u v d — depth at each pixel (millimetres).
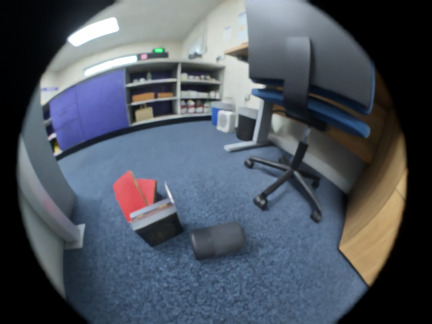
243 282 228
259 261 280
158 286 200
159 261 266
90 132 899
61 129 559
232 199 500
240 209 456
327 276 160
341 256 195
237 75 1204
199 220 407
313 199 388
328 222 356
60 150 699
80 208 330
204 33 1269
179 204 461
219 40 1112
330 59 79
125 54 1604
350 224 235
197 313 148
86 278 114
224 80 1448
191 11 743
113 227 320
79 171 564
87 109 730
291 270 233
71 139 735
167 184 553
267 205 473
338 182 574
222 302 179
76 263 131
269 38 164
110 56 1353
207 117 1765
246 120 959
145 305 138
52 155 192
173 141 1006
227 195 518
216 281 234
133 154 794
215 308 164
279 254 290
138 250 279
